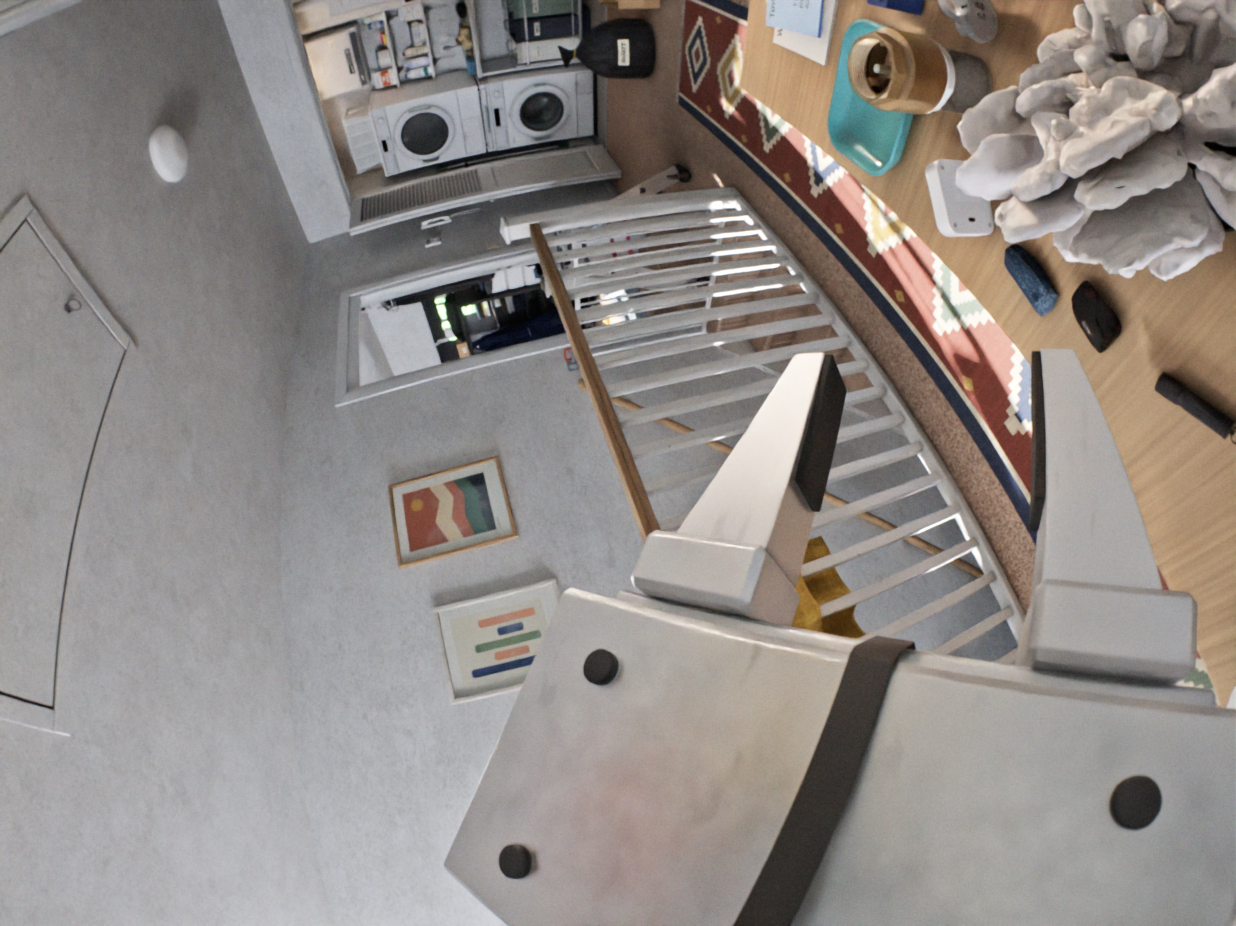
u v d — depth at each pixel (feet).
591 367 5.319
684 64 7.143
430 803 5.847
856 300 5.450
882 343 5.236
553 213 6.758
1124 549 0.177
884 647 0.212
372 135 11.180
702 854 0.194
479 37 11.162
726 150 7.045
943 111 1.115
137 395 4.553
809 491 0.333
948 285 4.021
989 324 3.691
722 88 6.425
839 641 0.255
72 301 3.461
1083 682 0.169
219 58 6.638
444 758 6.171
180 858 3.109
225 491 6.287
